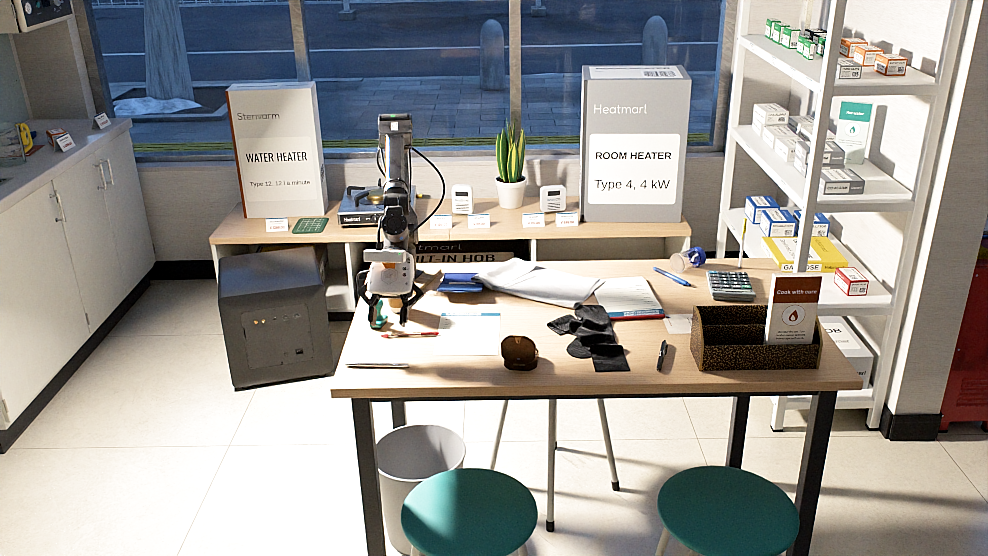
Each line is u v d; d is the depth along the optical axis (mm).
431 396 1814
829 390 1806
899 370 2763
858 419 2958
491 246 3881
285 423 3004
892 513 2517
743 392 1861
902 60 2489
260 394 3180
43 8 3313
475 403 3096
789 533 1811
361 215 3526
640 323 2049
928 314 2649
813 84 2475
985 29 2284
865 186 2686
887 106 2817
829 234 3259
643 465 2747
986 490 2603
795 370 1838
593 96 3351
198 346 3526
